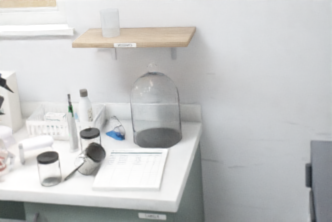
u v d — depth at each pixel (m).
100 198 1.700
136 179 1.743
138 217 1.707
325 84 1.997
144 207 1.668
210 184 2.219
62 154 1.984
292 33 1.980
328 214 0.910
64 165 1.903
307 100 2.029
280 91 2.046
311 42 1.971
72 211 1.764
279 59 2.016
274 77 2.038
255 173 2.157
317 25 1.950
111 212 1.727
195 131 2.069
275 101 2.061
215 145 2.169
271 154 2.120
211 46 2.069
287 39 1.990
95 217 1.747
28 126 2.105
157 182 1.715
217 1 2.019
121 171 1.800
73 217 1.769
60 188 1.759
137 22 2.119
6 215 2.448
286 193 2.146
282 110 2.063
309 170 1.151
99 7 2.143
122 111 2.217
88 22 2.171
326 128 2.038
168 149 1.950
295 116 2.056
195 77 2.117
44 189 1.761
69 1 2.169
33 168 1.902
